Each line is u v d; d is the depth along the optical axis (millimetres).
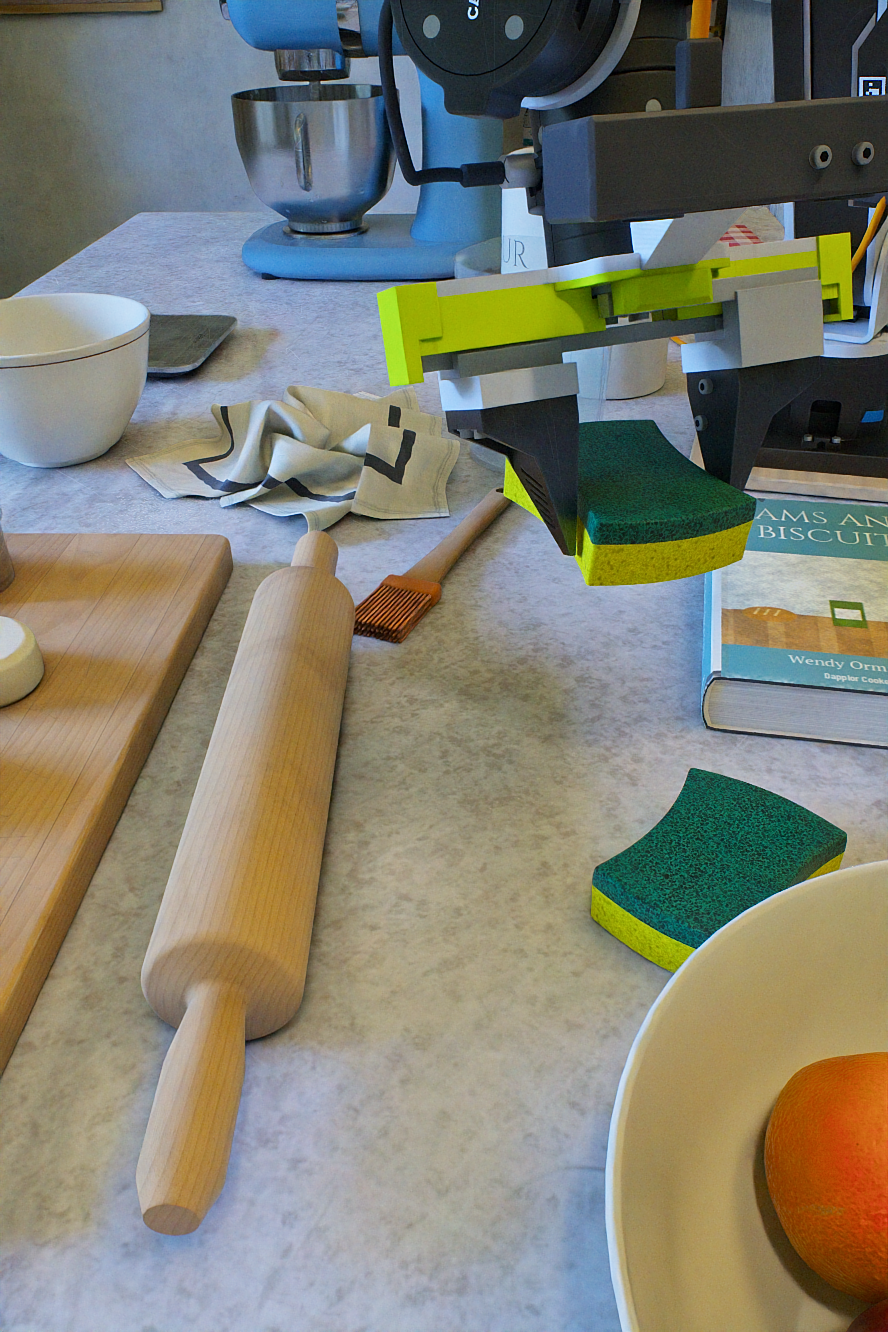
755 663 522
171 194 3350
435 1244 324
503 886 448
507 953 418
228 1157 319
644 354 912
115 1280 317
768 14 3236
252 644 513
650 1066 270
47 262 3494
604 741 528
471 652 598
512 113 331
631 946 416
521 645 603
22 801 466
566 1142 351
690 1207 284
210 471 814
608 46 332
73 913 435
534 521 734
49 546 670
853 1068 288
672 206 299
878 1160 266
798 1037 322
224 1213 333
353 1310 309
